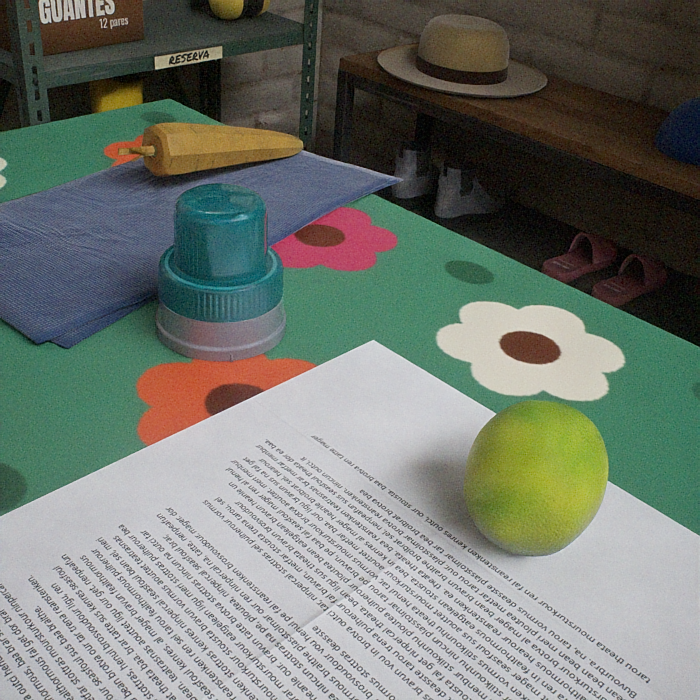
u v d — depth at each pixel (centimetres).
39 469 33.9
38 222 50.5
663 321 172.8
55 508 32.1
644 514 33.9
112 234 49.9
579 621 29.4
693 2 172.7
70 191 54.5
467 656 27.9
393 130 241.3
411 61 197.7
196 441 35.8
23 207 52.1
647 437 38.1
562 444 29.6
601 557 31.9
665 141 159.6
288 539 31.6
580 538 32.6
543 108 177.7
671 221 191.1
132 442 35.5
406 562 31.1
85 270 46.2
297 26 195.0
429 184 209.0
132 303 43.8
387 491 34.0
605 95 188.1
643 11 180.8
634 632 29.2
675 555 32.2
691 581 31.2
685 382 41.8
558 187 209.3
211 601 29.0
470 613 29.4
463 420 38.1
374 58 200.0
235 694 26.2
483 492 30.0
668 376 42.1
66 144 61.4
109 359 40.2
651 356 43.5
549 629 29.0
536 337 44.3
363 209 55.7
